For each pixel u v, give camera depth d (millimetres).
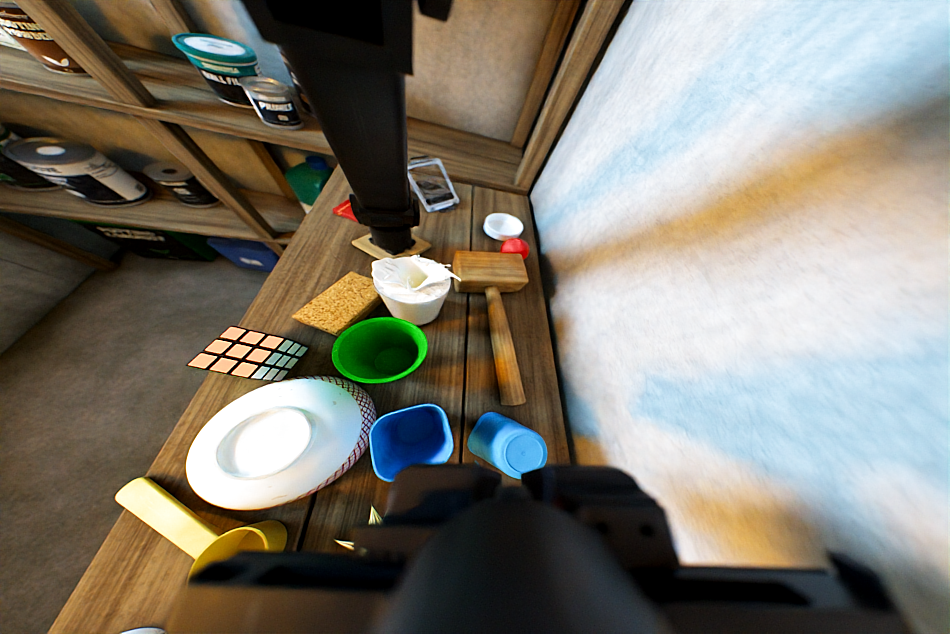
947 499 95
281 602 56
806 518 128
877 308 115
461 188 560
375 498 245
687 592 59
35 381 769
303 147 503
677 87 240
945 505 95
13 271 784
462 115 668
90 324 879
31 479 669
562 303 404
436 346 345
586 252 355
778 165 157
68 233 888
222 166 807
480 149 661
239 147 746
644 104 280
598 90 380
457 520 57
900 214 113
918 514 100
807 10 153
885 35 123
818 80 145
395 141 160
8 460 676
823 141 139
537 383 353
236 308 1029
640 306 249
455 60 558
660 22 272
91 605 176
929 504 98
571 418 339
